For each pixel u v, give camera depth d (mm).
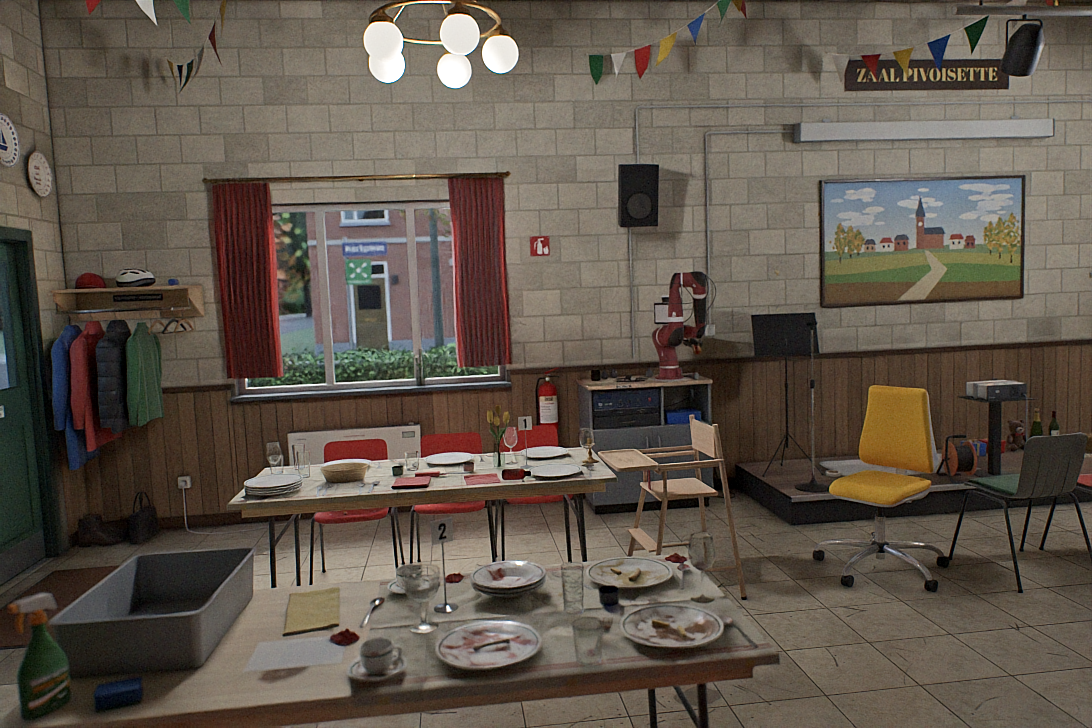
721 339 6310
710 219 6214
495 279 5941
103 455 5798
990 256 6523
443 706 1900
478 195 5867
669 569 2503
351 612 2323
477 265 5899
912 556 4264
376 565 4920
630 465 4103
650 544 4180
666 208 6164
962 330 6559
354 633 2143
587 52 5986
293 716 1857
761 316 6045
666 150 6124
